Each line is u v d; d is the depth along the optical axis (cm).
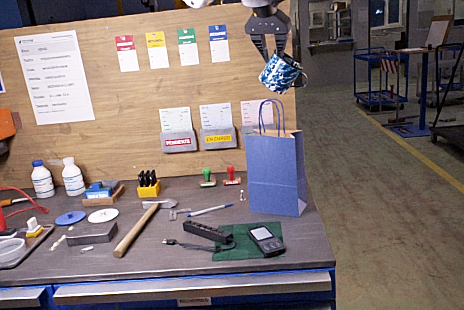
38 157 138.2
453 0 838.9
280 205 100.2
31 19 887.5
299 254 82.6
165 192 124.7
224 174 135.2
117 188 126.3
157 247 91.7
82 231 98.4
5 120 129.7
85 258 90.3
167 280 82.7
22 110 132.9
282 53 93.0
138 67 124.4
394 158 389.0
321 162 400.1
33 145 136.8
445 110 556.2
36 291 83.8
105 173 138.9
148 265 84.7
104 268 85.4
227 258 83.8
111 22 122.3
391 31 1151.5
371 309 189.6
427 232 251.0
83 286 83.8
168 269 82.4
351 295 200.8
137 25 122.2
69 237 96.1
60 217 112.8
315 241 87.0
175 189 126.4
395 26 1141.6
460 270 210.9
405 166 365.2
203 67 125.3
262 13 84.9
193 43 119.9
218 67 125.1
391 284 205.8
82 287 83.4
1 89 130.9
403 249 235.5
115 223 101.5
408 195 305.6
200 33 122.0
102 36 123.8
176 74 126.5
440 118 517.1
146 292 80.0
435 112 551.1
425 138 440.9
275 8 85.6
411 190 313.8
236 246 88.2
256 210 104.0
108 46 124.7
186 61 121.7
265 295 82.8
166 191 125.5
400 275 212.2
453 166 352.9
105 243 96.3
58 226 108.6
